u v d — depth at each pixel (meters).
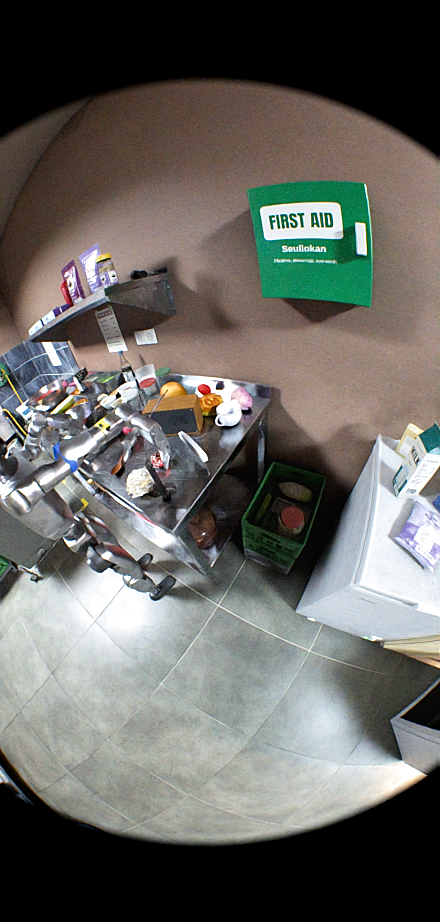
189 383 1.098
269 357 0.790
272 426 1.037
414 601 0.284
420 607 0.268
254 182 0.296
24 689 0.642
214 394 0.914
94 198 0.466
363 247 0.251
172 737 0.538
